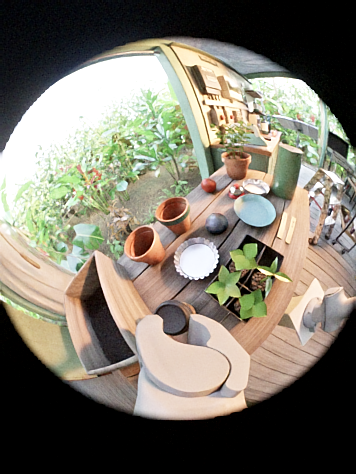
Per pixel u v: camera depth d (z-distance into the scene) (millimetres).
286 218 249
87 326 175
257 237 263
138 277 309
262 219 282
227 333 58
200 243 315
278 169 250
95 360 78
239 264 147
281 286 163
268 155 393
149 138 2055
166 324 127
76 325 141
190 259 295
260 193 323
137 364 125
